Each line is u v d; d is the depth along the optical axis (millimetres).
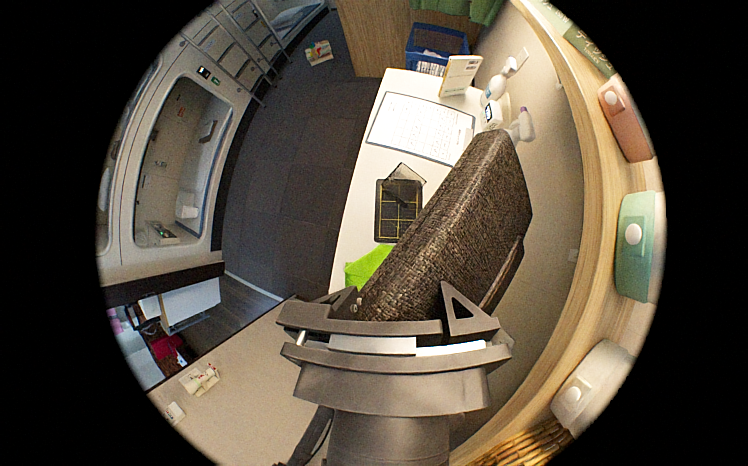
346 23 639
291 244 1381
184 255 927
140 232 661
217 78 673
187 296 986
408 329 67
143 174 597
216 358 431
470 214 122
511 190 149
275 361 613
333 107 1322
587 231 59
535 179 304
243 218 1415
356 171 474
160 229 800
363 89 1298
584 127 51
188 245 965
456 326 85
